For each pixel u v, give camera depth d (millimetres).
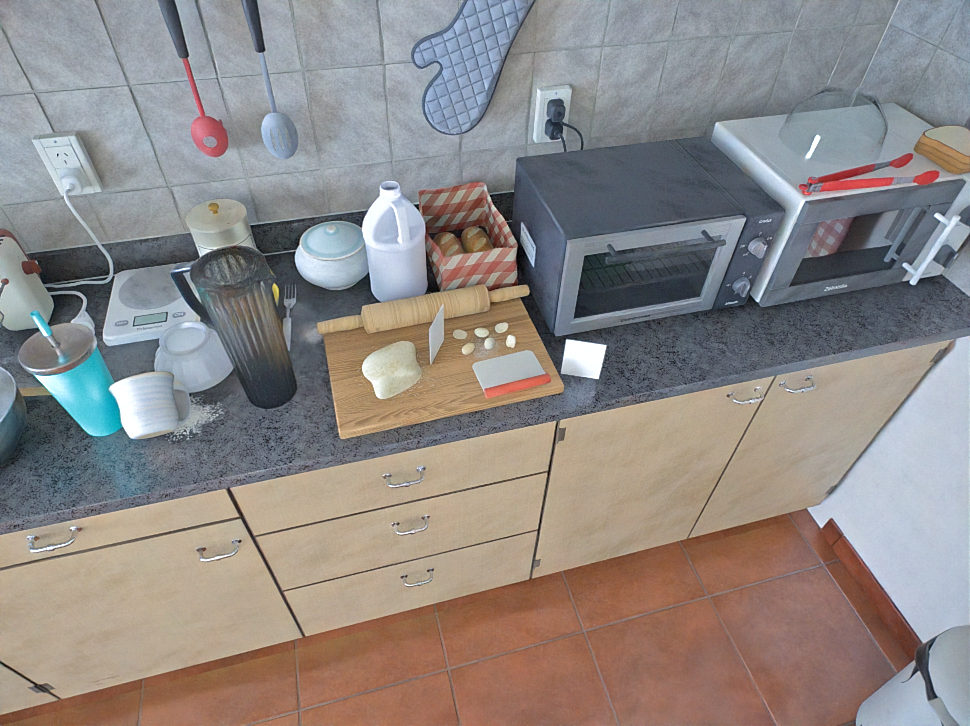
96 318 1222
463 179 1396
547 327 1232
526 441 1191
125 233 1277
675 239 1085
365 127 1252
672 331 1231
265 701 1549
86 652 1322
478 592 1752
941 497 1482
